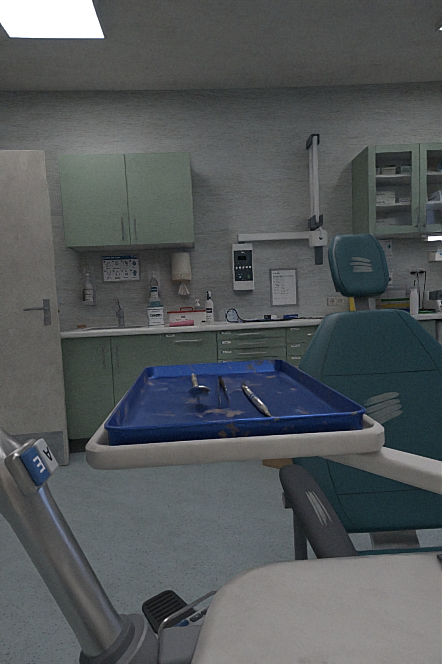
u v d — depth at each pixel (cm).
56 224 344.3
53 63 301.3
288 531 189.9
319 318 314.8
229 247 353.3
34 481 19.7
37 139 339.2
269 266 356.2
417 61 322.7
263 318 358.9
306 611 21.5
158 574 164.5
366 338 119.6
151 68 311.4
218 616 21.5
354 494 105.5
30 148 339.3
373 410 113.2
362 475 107.4
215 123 345.9
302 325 301.5
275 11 258.7
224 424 28.8
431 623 20.6
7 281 270.5
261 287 357.1
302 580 23.8
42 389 277.4
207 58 302.2
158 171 313.9
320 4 255.2
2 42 277.6
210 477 251.6
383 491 106.2
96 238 314.6
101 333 293.9
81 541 190.5
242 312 357.6
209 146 346.8
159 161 313.4
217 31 273.8
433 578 23.7
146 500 226.3
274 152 350.1
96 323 351.4
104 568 170.2
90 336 293.7
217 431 28.8
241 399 41.1
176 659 20.8
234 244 344.1
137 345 298.8
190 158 346.6
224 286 355.2
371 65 323.5
